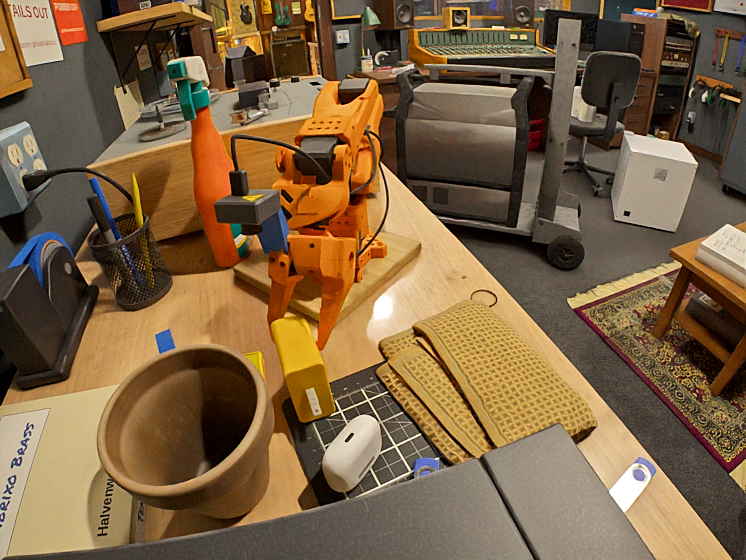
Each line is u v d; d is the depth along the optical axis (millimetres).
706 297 1294
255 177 568
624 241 2046
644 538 210
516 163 1760
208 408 277
